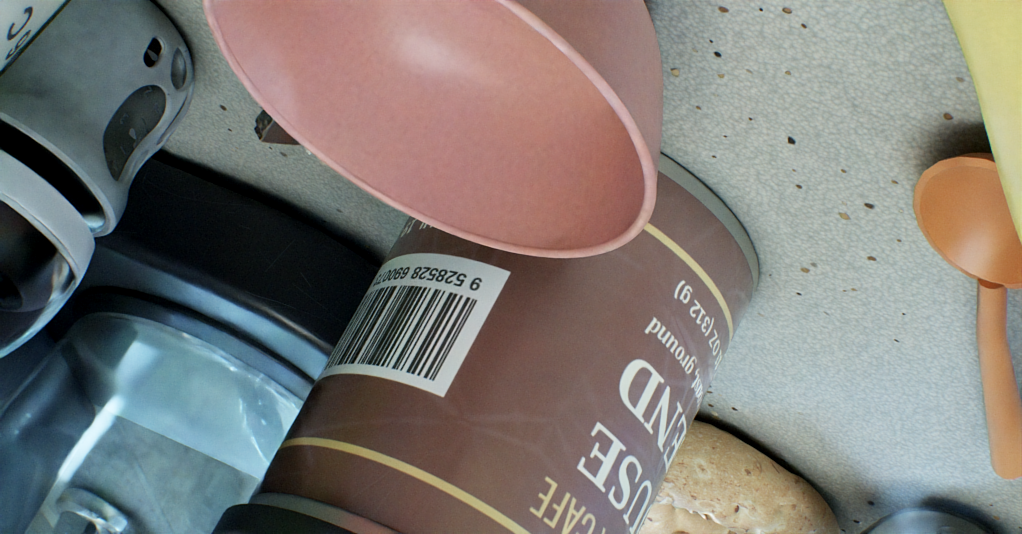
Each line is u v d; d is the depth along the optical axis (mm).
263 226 627
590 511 469
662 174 495
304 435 476
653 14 447
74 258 536
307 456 468
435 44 472
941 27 401
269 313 616
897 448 582
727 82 456
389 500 451
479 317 473
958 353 515
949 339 511
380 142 474
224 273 619
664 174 495
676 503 622
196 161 647
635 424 480
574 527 465
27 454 754
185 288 628
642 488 487
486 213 470
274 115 463
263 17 449
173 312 646
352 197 613
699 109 472
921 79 420
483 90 474
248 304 617
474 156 474
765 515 614
